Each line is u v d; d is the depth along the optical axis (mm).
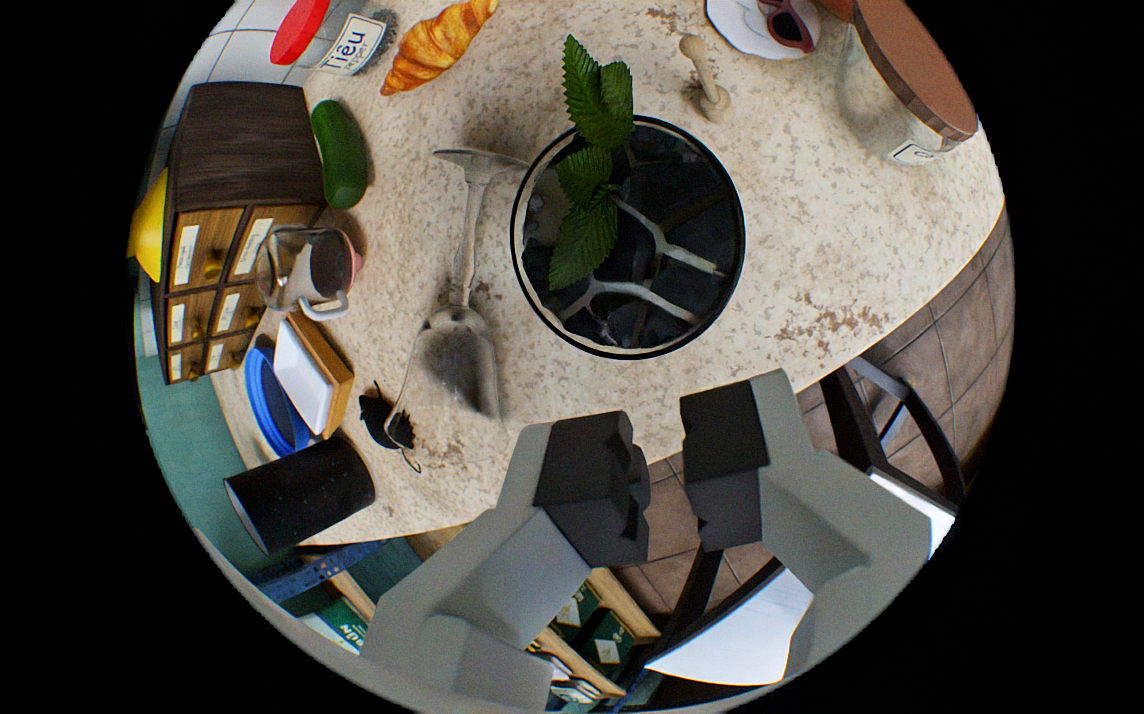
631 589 1317
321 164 422
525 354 337
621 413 58
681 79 261
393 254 384
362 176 354
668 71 264
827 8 183
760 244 256
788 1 205
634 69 273
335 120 361
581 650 975
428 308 373
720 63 248
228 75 305
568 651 852
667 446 298
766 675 311
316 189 401
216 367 536
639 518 53
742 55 240
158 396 550
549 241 147
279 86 400
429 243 364
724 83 249
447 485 397
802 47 210
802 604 298
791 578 306
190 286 327
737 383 52
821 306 243
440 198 353
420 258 370
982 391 704
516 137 317
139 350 496
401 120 365
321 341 436
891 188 210
